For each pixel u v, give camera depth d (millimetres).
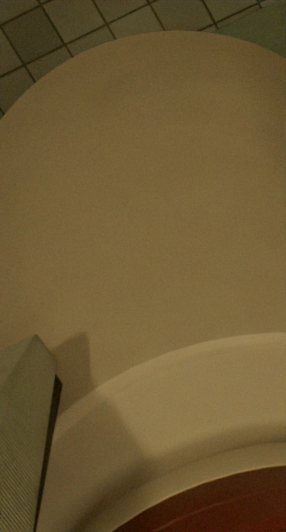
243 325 85
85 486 83
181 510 73
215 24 1225
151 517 74
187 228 101
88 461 84
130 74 143
